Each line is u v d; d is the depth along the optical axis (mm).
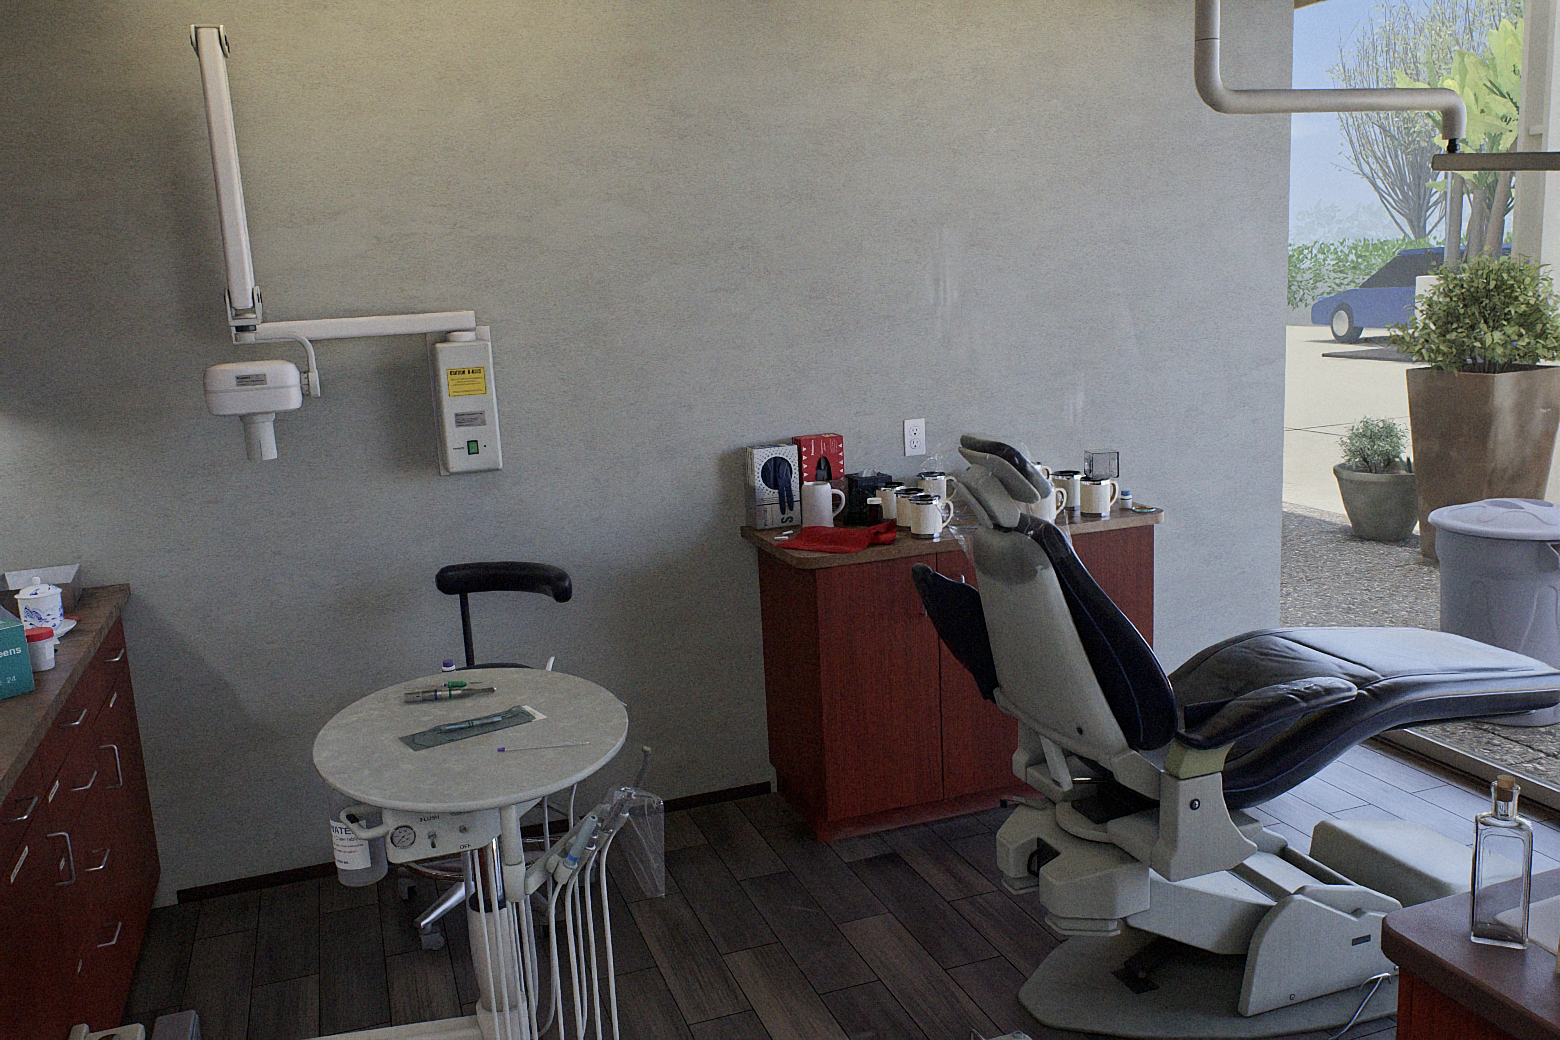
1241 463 4473
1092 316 4181
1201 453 4411
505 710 2390
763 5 3661
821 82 3754
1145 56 4089
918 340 3992
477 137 3466
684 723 3946
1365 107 2736
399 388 3507
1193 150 4203
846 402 3947
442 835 2072
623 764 3902
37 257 3174
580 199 3583
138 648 3398
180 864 3524
